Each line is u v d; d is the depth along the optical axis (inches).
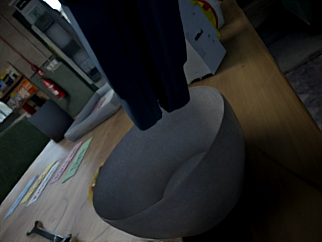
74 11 2.23
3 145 142.09
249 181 5.64
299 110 6.17
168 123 7.57
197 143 7.34
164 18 2.74
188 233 4.80
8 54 175.08
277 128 6.24
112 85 2.96
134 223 4.31
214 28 11.89
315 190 4.50
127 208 6.29
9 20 160.36
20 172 145.00
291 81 56.30
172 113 7.41
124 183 6.94
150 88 3.34
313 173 4.75
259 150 6.11
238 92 8.75
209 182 4.16
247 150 6.39
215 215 4.73
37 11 65.91
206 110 6.72
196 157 7.37
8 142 145.31
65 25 68.87
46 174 19.38
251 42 11.08
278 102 6.92
